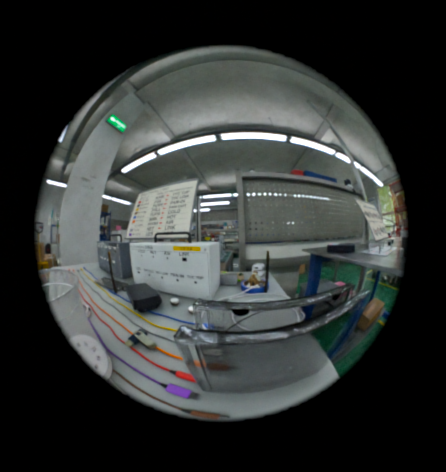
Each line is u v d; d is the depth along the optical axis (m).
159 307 0.228
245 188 0.768
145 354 0.076
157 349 0.097
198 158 3.136
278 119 1.426
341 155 1.128
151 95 0.561
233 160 3.316
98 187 0.615
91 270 0.318
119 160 2.167
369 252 0.137
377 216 0.242
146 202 0.586
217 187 5.589
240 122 1.722
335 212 0.641
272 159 3.054
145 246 0.319
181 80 0.449
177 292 0.299
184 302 0.273
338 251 0.278
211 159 3.242
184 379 0.051
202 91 0.870
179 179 4.432
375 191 1.211
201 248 0.290
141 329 0.123
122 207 5.417
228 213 3.358
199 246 0.291
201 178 4.213
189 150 2.688
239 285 0.395
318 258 0.407
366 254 0.144
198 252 0.291
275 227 0.731
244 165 3.595
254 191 0.758
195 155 2.963
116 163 2.229
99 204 0.667
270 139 1.542
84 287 0.160
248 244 0.761
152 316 0.185
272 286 0.355
